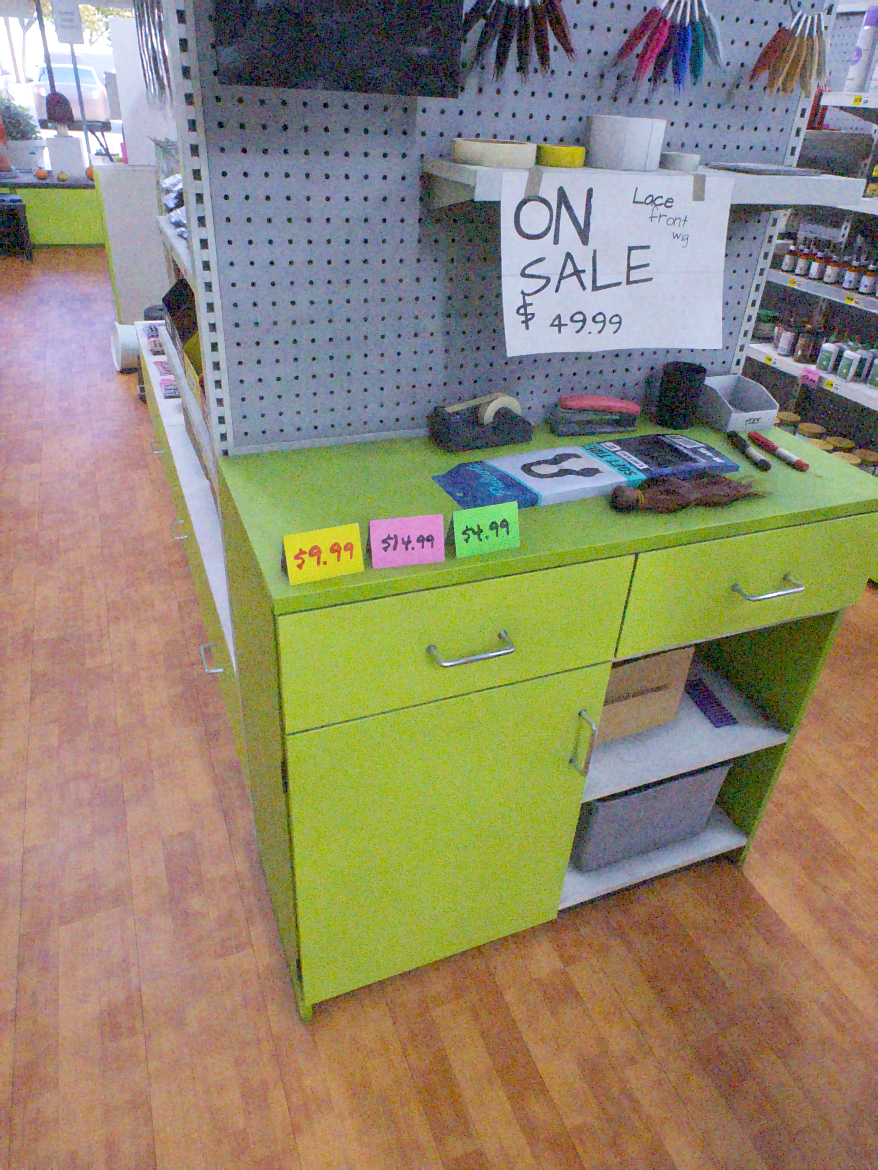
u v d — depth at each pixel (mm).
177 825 1619
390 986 1354
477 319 1156
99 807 1647
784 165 1156
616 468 1108
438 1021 1308
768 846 1657
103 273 5900
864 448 2997
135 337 3925
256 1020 1293
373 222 1029
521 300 977
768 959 1437
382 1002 1330
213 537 1775
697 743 1377
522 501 1018
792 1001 1372
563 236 958
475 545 914
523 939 1444
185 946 1396
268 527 945
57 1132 1142
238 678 1344
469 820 1148
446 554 914
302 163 962
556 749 1139
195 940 1406
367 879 1128
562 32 935
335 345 1095
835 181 1068
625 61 1045
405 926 1228
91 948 1383
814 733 1967
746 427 1313
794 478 1160
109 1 6494
